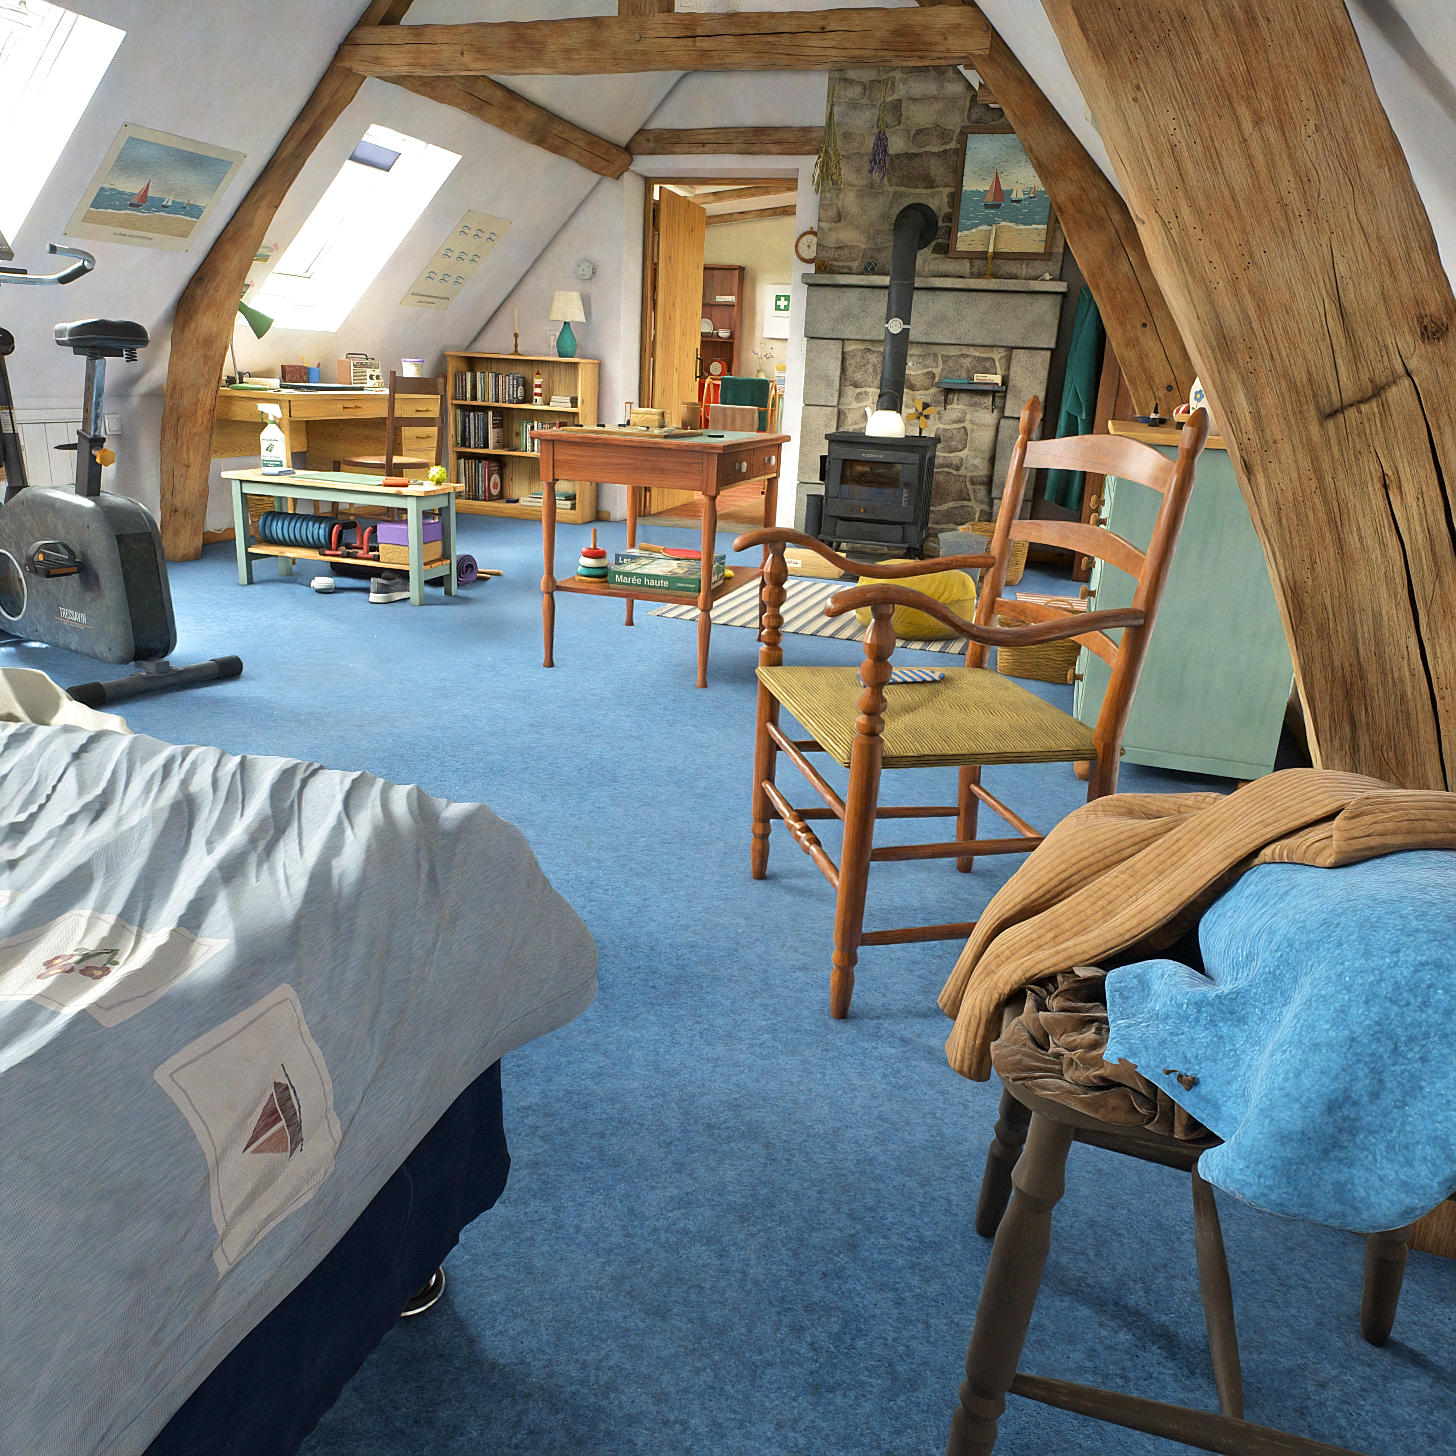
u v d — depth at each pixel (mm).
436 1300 1190
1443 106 1116
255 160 4384
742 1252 1284
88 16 3373
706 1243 1295
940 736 1721
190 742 2813
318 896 869
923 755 1667
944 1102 1571
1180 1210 1388
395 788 1075
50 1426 591
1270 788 908
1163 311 3667
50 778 1079
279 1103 758
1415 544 1154
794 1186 1393
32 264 3990
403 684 3401
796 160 6255
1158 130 1130
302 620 4125
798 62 3798
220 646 3712
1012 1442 1072
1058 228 5701
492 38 4060
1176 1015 806
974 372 6003
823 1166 1431
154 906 855
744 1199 1367
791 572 5597
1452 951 669
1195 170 1128
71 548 3120
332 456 5963
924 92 5711
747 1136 1479
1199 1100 760
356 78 4307
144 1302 652
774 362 11607
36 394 4553
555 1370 1121
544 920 1109
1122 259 3660
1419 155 1251
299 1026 788
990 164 5695
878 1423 1084
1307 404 1150
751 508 8211
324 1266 903
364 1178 868
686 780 2740
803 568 5577
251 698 3187
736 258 11436
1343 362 1133
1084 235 3673
